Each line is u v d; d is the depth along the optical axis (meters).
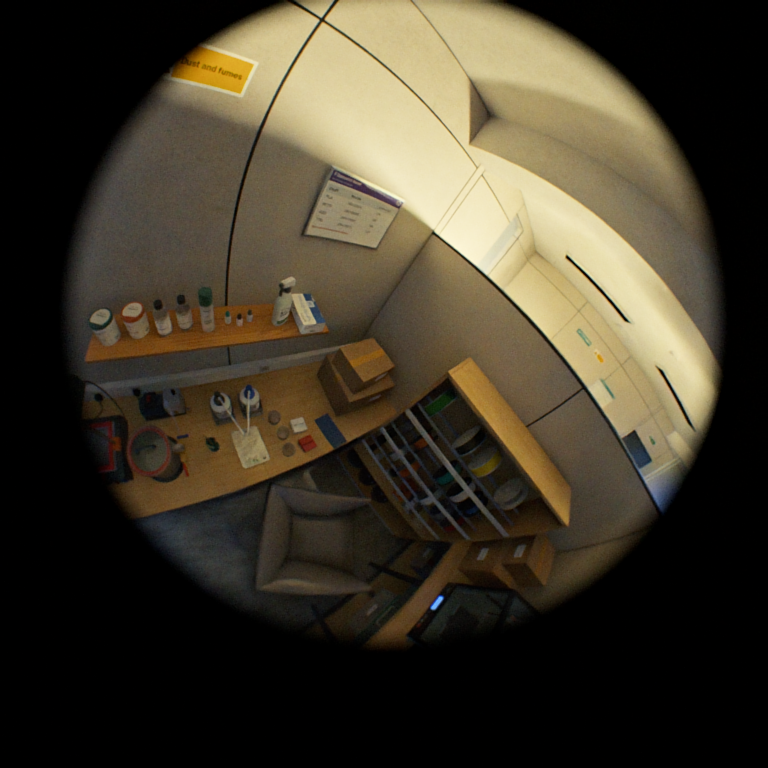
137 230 0.285
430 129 0.645
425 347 1.340
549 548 0.556
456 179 0.966
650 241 0.345
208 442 0.662
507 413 0.887
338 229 0.827
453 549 0.796
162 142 0.196
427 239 1.281
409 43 0.295
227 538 0.668
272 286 0.841
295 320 0.909
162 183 0.270
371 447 1.519
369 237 0.967
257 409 0.960
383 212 0.892
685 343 0.319
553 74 0.224
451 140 0.735
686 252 0.236
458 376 0.906
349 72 0.336
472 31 0.216
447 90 0.502
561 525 0.455
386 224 0.962
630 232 0.400
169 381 0.671
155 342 0.423
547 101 0.348
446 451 1.233
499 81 0.398
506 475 0.932
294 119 0.393
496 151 0.712
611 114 0.200
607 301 1.641
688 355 0.318
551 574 0.435
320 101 0.383
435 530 1.096
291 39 0.181
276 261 0.764
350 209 0.782
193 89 0.155
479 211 1.328
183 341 0.509
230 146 0.343
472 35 0.233
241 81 0.214
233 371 0.987
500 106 0.554
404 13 0.193
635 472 0.408
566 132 0.425
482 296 1.061
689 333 0.275
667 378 0.933
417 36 0.275
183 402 0.689
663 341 0.800
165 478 0.402
